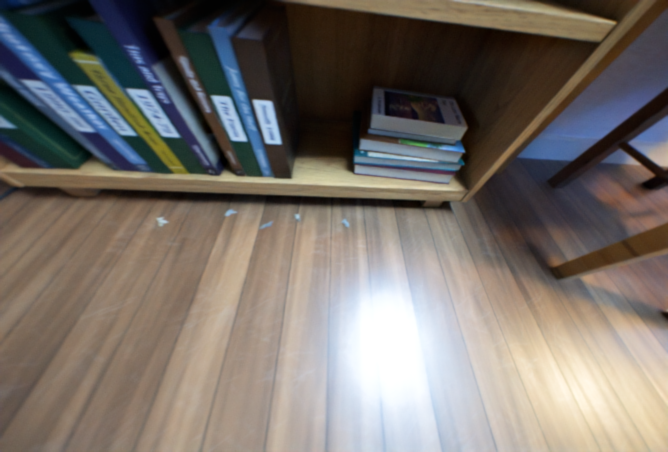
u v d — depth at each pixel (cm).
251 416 28.7
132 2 23.0
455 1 20.9
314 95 52.0
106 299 35.1
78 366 29.9
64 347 31.0
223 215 47.0
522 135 34.4
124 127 32.3
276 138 34.9
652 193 68.1
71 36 24.6
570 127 64.4
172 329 33.6
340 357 33.7
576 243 52.6
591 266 39.9
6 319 32.2
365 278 41.8
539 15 22.0
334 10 39.1
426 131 40.0
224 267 40.2
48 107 29.6
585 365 36.6
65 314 33.4
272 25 27.8
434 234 49.8
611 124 64.0
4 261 37.0
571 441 30.6
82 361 30.3
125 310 34.5
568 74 27.4
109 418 27.3
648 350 39.2
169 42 23.9
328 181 44.1
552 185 64.4
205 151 36.7
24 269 36.5
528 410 32.2
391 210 52.8
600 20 22.5
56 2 25.2
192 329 33.9
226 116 31.6
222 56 25.3
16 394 27.7
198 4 26.7
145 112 30.6
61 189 46.7
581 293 44.6
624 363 37.4
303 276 40.8
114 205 45.7
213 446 26.8
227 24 24.7
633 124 47.3
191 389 29.7
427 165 44.5
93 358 30.6
